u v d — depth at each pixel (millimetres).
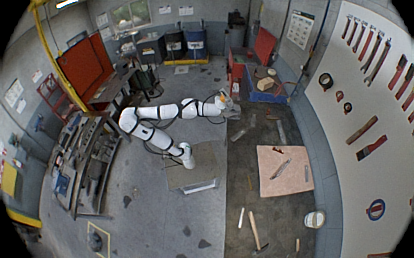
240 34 2651
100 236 969
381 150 211
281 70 1422
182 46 3201
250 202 744
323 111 727
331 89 618
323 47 613
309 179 798
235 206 733
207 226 1311
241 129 1085
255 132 1068
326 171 654
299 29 849
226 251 549
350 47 342
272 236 586
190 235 1231
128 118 491
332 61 550
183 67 3388
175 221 1333
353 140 430
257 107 1241
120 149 1903
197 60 3413
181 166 1055
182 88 2808
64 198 623
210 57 3791
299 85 1063
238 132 1060
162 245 1109
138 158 1830
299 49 953
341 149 528
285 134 1056
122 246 979
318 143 793
